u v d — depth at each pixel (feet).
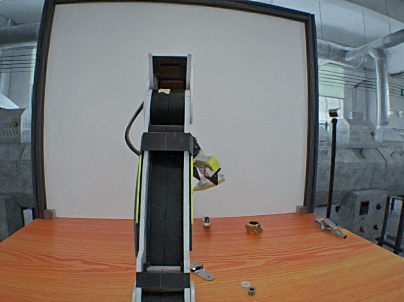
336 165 4.750
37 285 1.484
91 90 3.034
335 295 1.506
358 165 4.854
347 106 21.887
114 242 2.444
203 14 3.209
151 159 1.094
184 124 1.120
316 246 2.391
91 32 2.966
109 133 3.118
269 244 2.509
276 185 3.569
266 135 3.486
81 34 2.943
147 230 0.976
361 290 1.515
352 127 5.121
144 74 3.140
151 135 0.997
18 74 16.910
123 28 3.039
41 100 2.830
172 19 3.142
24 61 16.912
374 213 4.754
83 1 2.861
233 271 1.959
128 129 1.314
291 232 2.835
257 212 3.547
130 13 3.036
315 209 12.720
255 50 3.373
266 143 3.495
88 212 3.134
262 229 2.788
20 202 3.970
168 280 0.798
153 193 1.067
